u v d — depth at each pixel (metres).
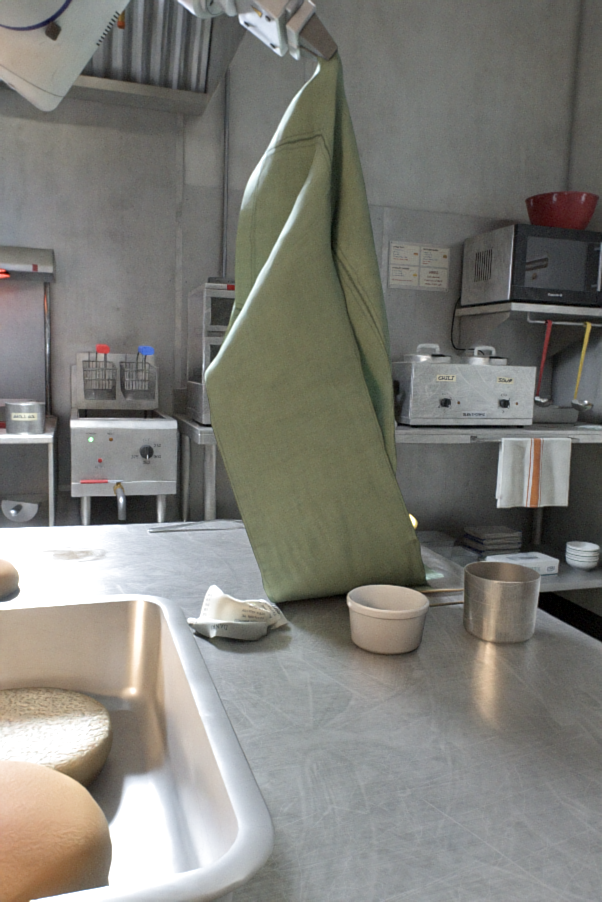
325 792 0.354
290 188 0.656
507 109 3.005
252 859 0.211
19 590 0.640
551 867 0.306
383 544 0.620
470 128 2.965
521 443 2.444
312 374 0.615
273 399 0.615
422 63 2.864
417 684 0.477
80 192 2.531
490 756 0.392
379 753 0.391
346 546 0.614
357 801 0.348
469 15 2.897
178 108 2.544
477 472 3.188
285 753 0.388
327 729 0.415
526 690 0.474
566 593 3.173
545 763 0.387
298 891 0.287
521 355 3.177
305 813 0.337
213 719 0.293
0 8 0.554
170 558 0.759
